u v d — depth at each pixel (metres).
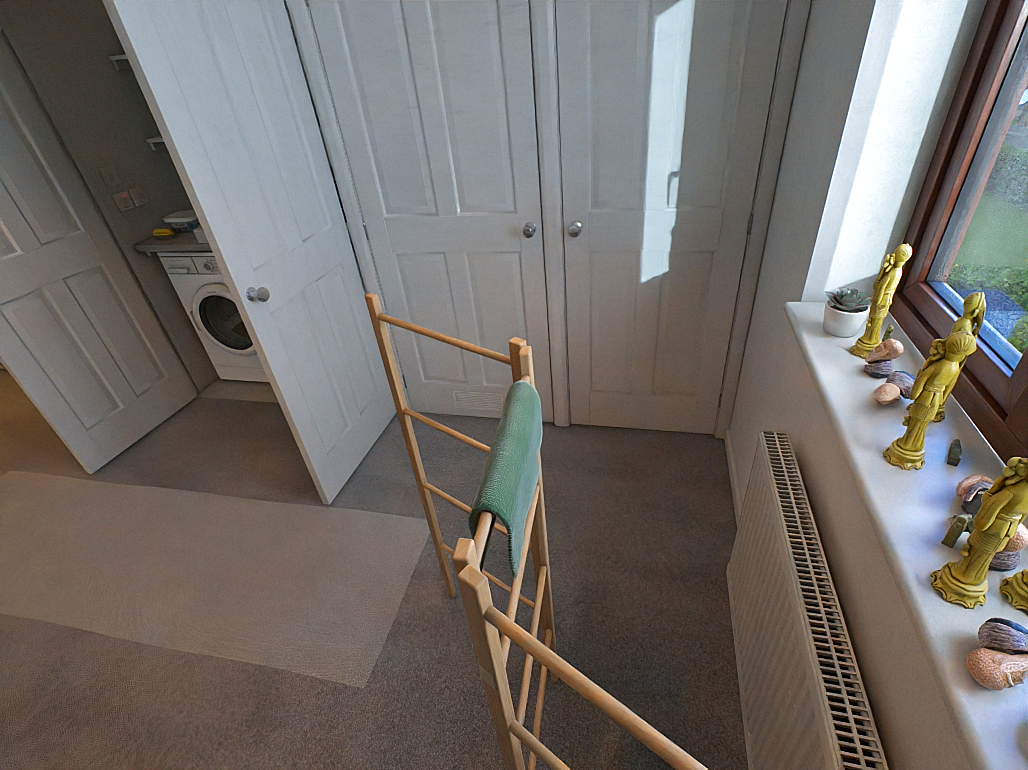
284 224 1.865
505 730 0.719
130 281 2.677
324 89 1.909
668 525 2.016
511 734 0.730
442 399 2.681
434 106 1.865
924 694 0.712
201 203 1.529
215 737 1.535
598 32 1.628
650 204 1.885
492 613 0.552
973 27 1.006
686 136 1.736
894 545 0.754
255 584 1.964
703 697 1.499
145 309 2.767
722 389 2.258
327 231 2.103
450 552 1.646
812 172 1.357
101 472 2.621
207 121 1.530
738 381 2.209
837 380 1.088
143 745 1.536
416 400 2.728
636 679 1.558
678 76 1.649
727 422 2.334
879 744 0.759
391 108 1.907
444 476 2.361
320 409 2.156
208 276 2.793
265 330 1.816
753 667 1.270
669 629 1.675
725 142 1.723
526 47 1.693
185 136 1.462
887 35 1.041
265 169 1.758
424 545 2.048
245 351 2.996
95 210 2.486
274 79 1.769
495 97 1.804
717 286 2.001
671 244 1.950
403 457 2.496
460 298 2.304
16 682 1.737
